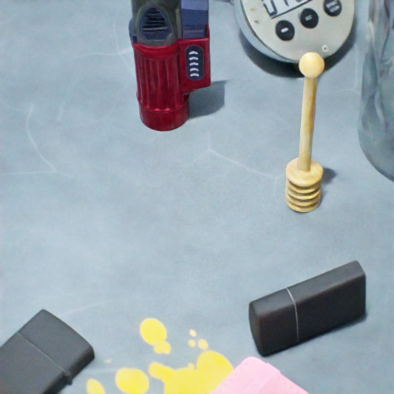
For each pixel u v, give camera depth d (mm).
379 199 621
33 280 594
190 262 598
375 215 613
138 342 565
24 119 675
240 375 534
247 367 537
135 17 605
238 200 625
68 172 645
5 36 728
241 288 585
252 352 558
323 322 550
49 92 690
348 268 537
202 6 602
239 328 568
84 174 643
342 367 549
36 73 702
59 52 715
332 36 683
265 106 674
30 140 663
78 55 712
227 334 566
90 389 546
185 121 666
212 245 605
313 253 598
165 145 655
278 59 676
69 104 682
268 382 531
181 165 644
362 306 553
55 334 554
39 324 559
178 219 618
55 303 583
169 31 604
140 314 576
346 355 554
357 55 701
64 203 629
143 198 629
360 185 629
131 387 546
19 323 575
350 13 689
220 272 592
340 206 619
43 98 687
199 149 652
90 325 573
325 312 544
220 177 637
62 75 700
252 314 533
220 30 722
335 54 702
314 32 678
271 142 654
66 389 547
